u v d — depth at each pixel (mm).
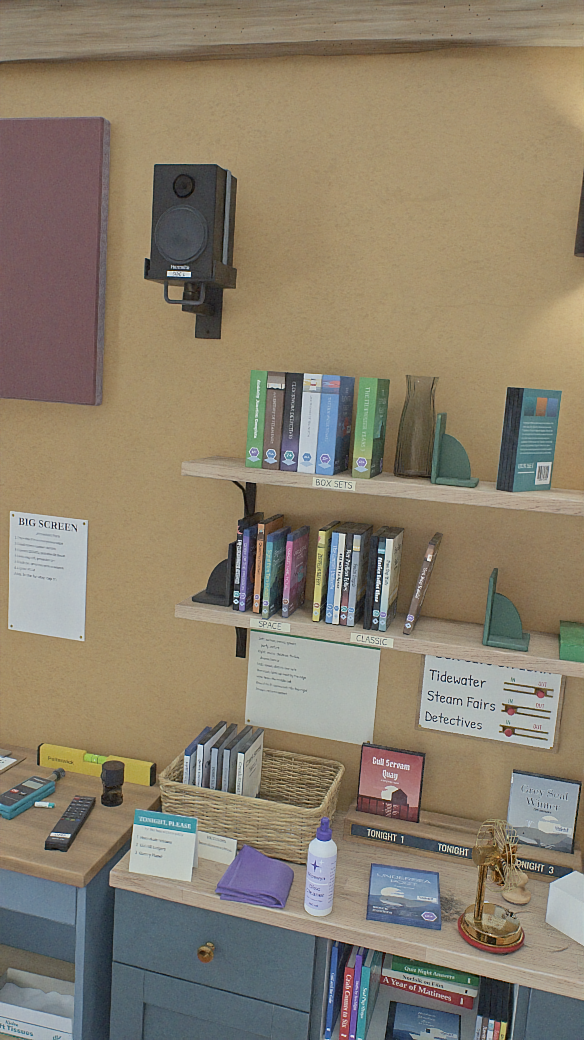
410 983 1811
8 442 2096
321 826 1581
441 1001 1793
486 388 1771
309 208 1819
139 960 1716
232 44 1752
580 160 1664
